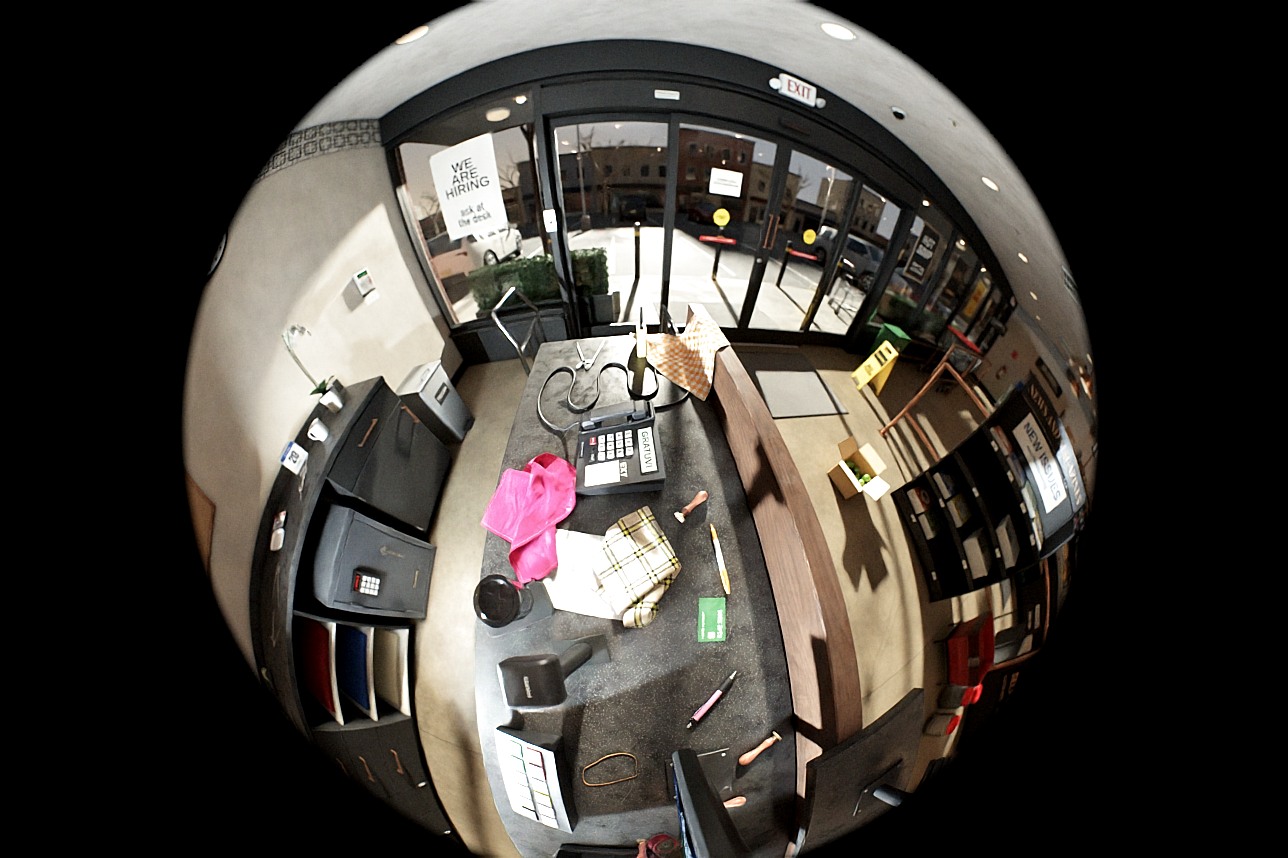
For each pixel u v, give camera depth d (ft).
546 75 1.533
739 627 1.140
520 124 4.274
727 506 1.665
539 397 2.348
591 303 7.578
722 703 0.838
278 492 1.141
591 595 1.285
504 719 0.704
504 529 1.526
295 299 1.259
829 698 0.536
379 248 2.994
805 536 1.075
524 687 0.551
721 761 0.551
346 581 1.551
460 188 3.433
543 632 1.121
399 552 2.786
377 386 2.782
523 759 0.479
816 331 8.197
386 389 3.011
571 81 1.851
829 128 2.265
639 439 1.794
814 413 6.174
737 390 1.792
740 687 0.893
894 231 4.303
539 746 0.553
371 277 3.006
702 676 0.964
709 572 1.377
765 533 1.427
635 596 1.233
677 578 1.361
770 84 1.590
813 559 0.992
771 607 1.197
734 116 2.544
